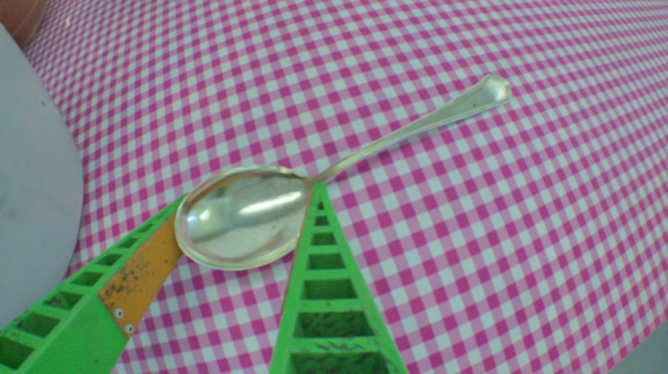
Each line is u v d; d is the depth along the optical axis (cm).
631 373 9.7
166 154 14.6
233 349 11.7
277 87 15.3
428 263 12.4
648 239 11.6
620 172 12.8
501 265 12.1
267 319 12.1
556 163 13.2
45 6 20.8
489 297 11.7
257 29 16.7
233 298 12.4
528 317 11.3
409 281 12.2
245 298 12.4
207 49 16.6
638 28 16.2
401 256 12.5
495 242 12.4
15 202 7.8
